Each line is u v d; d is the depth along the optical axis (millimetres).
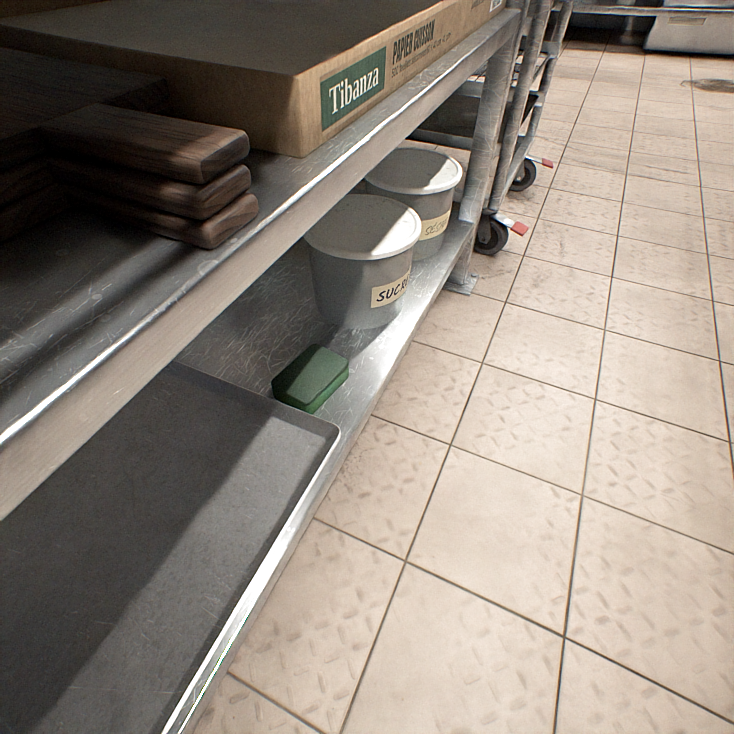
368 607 598
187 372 630
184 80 311
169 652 409
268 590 468
